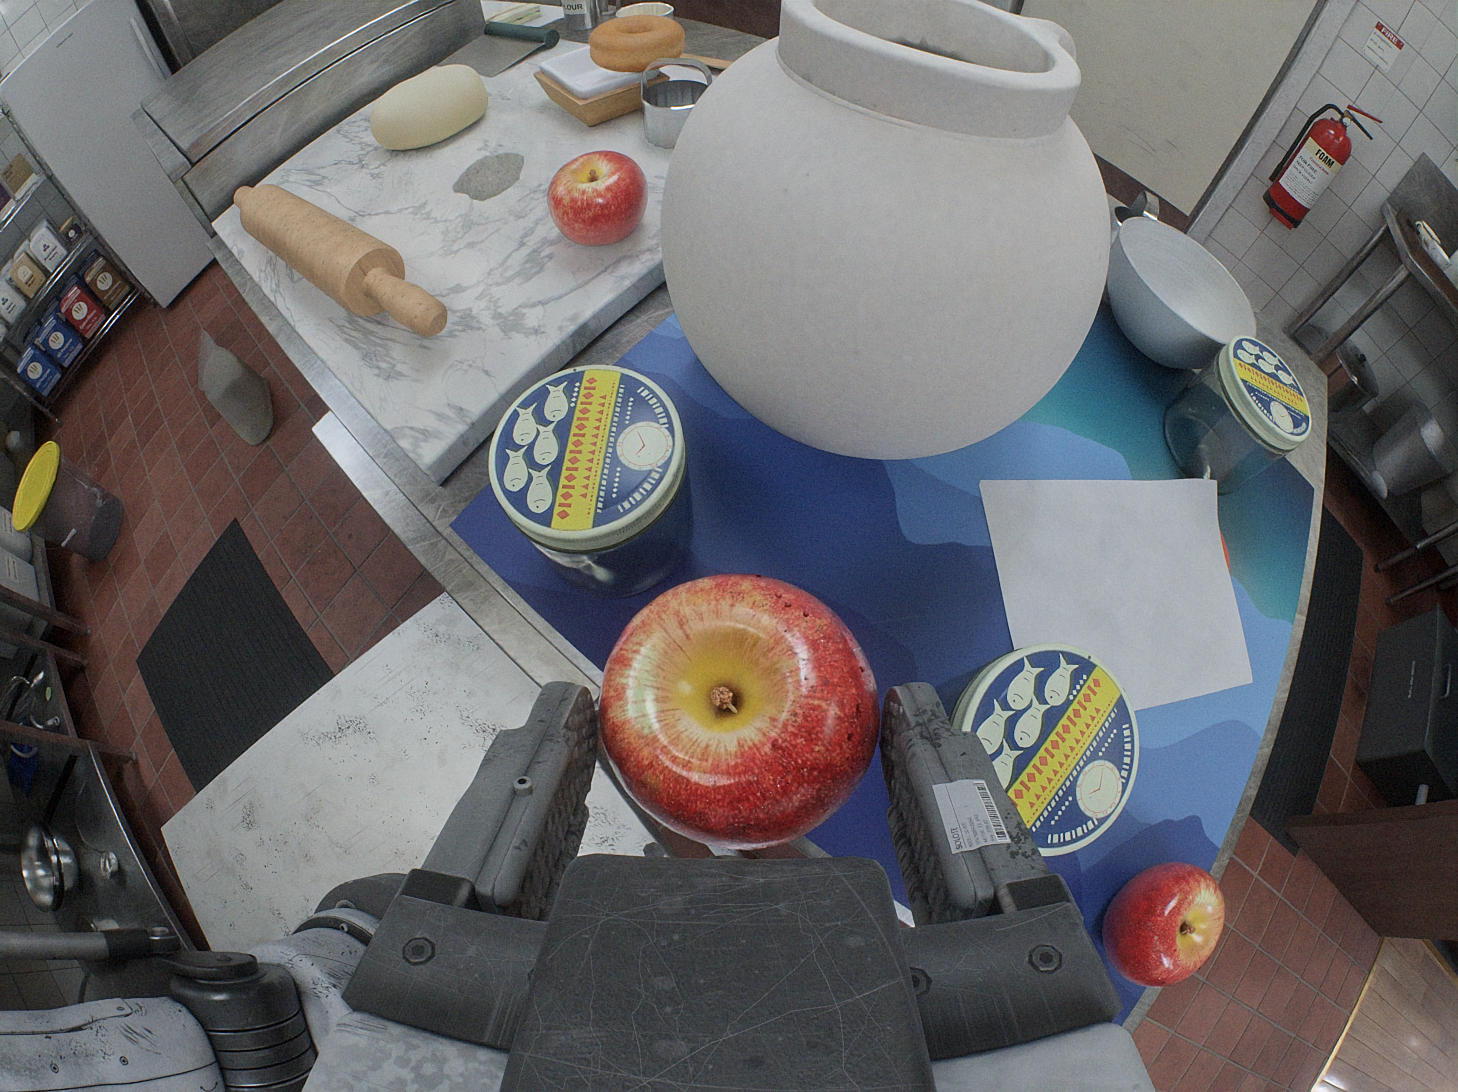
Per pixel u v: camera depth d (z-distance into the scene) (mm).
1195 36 967
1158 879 232
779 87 175
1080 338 224
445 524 343
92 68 626
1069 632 326
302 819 392
